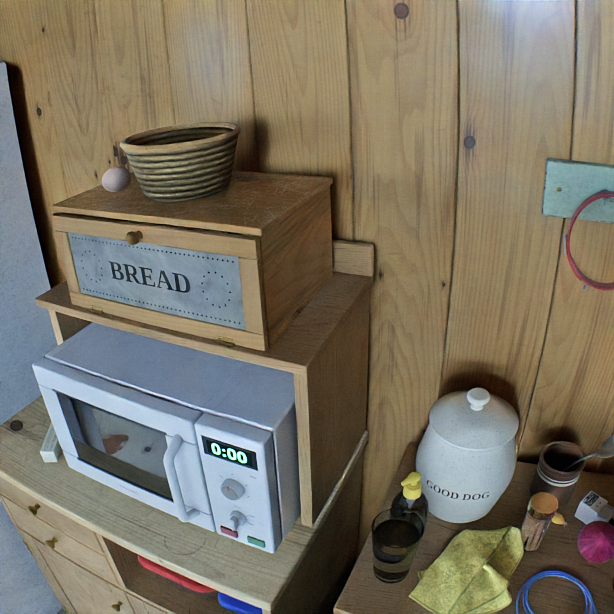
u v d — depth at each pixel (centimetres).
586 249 77.6
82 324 102.7
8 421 116.4
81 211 82.1
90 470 96.1
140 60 103.6
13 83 123.5
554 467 87.1
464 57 76.3
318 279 89.3
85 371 88.3
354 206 94.5
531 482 88.9
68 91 115.7
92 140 117.6
